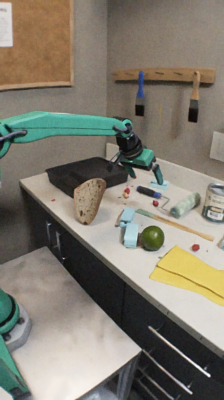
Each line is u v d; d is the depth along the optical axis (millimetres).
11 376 308
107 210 848
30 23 811
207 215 775
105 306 804
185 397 567
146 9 843
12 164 1068
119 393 765
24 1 741
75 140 1260
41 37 875
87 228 742
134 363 577
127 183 1075
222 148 828
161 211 845
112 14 1003
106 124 509
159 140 1078
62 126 438
